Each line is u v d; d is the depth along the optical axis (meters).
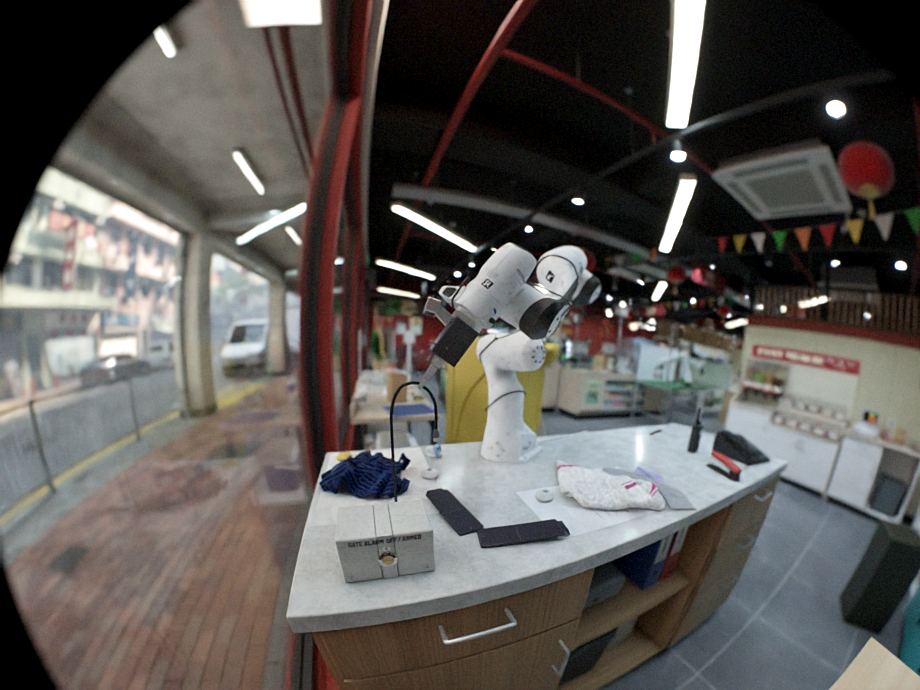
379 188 3.053
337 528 0.411
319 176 0.984
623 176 2.292
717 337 10.816
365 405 2.082
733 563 1.029
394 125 1.518
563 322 13.275
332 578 0.407
